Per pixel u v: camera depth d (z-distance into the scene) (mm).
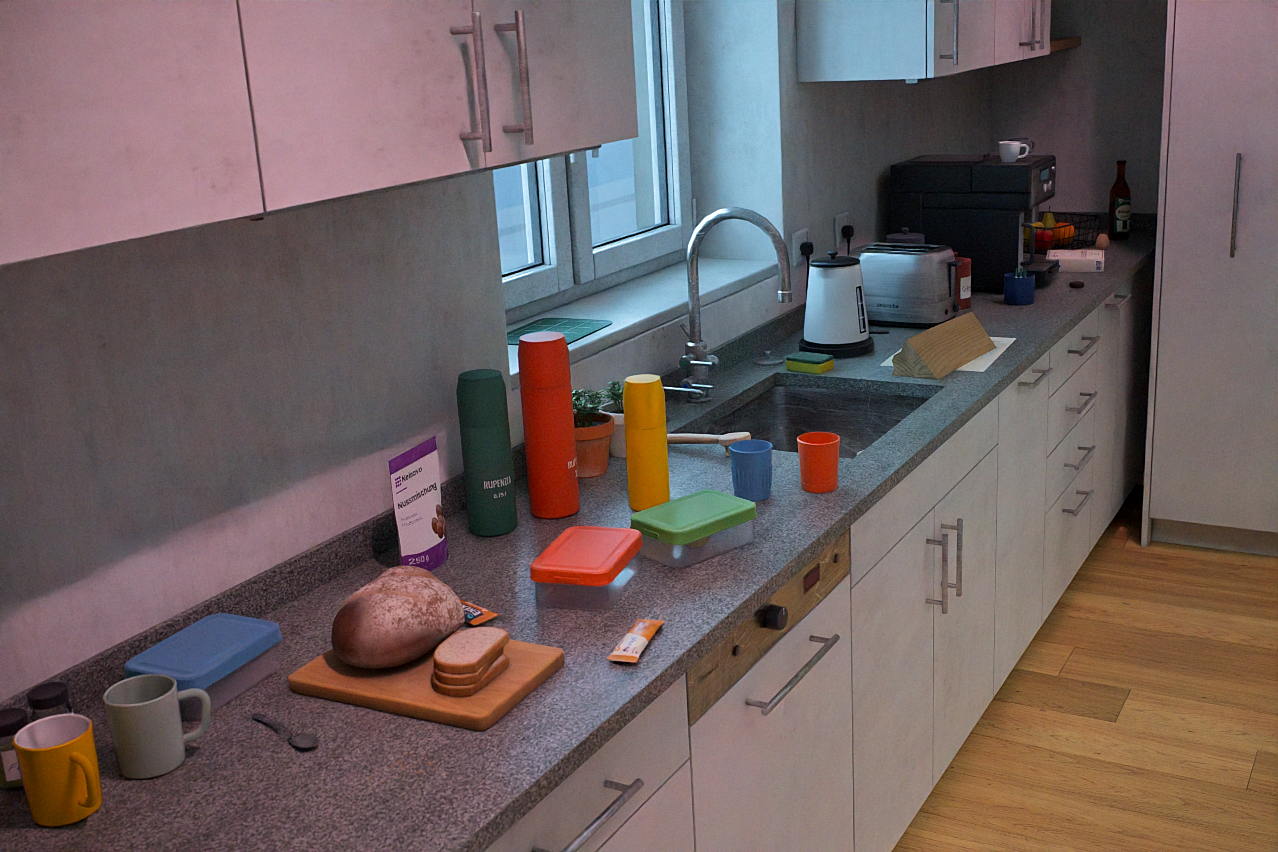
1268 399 4162
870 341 3360
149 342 1802
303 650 1891
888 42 3324
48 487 1691
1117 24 4645
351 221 2112
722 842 2056
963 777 3211
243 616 1856
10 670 1669
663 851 1890
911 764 2830
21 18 1209
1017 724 3430
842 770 2477
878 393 3085
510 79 1836
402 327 2239
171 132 1362
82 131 1274
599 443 2509
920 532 2735
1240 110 3984
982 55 3607
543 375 2261
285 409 2028
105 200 1303
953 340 3188
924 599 2800
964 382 3022
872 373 3138
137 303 1780
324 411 2100
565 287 3071
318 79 1529
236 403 1944
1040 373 3447
